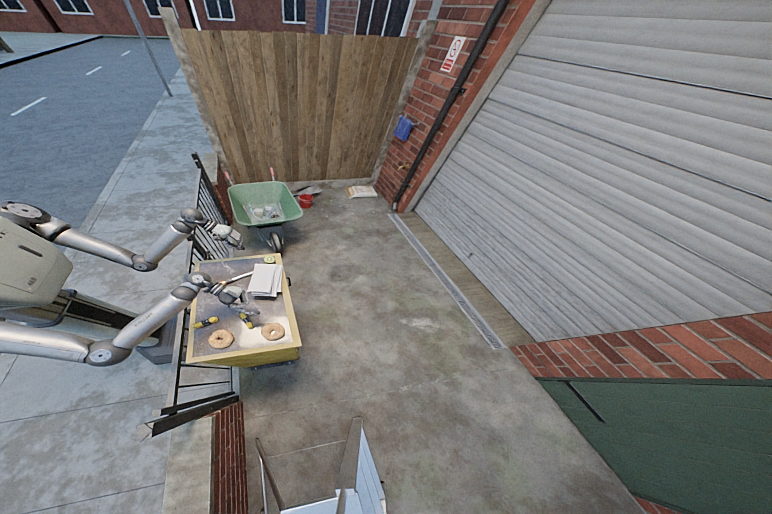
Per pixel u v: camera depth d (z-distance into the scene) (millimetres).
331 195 3038
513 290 1846
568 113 1281
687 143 951
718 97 869
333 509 633
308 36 1698
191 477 758
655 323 1152
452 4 1587
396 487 1198
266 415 1388
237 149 2422
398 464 1259
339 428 1358
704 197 944
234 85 1897
